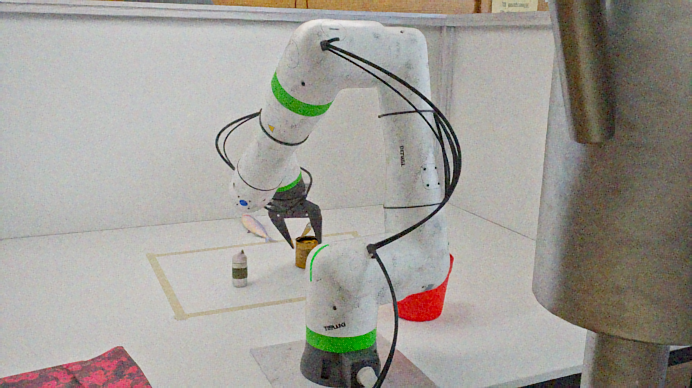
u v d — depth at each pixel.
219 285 1.698
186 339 1.395
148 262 1.856
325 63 1.144
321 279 1.168
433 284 1.289
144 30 2.058
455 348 1.382
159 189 2.192
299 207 1.706
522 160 2.168
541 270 0.274
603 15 0.217
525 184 2.164
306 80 1.170
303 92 1.191
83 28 1.986
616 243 0.240
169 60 2.110
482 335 1.446
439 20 2.438
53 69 1.979
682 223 0.231
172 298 1.607
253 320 1.495
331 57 1.142
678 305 0.238
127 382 1.193
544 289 0.272
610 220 0.240
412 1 2.770
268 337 1.413
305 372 1.229
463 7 2.877
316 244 1.822
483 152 2.362
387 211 1.294
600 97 0.227
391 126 1.271
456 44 2.462
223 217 2.306
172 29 2.091
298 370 1.257
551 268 0.266
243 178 1.430
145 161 2.152
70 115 2.028
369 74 1.203
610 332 0.248
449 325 1.492
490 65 2.283
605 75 0.224
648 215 0.233
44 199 2.054
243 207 1.492
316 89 1.183
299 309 1.561
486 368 1.301
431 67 2.506
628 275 0.240
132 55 2.061
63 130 2.030
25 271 1.765
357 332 1.189
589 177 0.244
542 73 2.046
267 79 2.255
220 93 2.201
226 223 2.254
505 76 2.213
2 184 1.995
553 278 0.265
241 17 2.131
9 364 1.274
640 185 0.232
